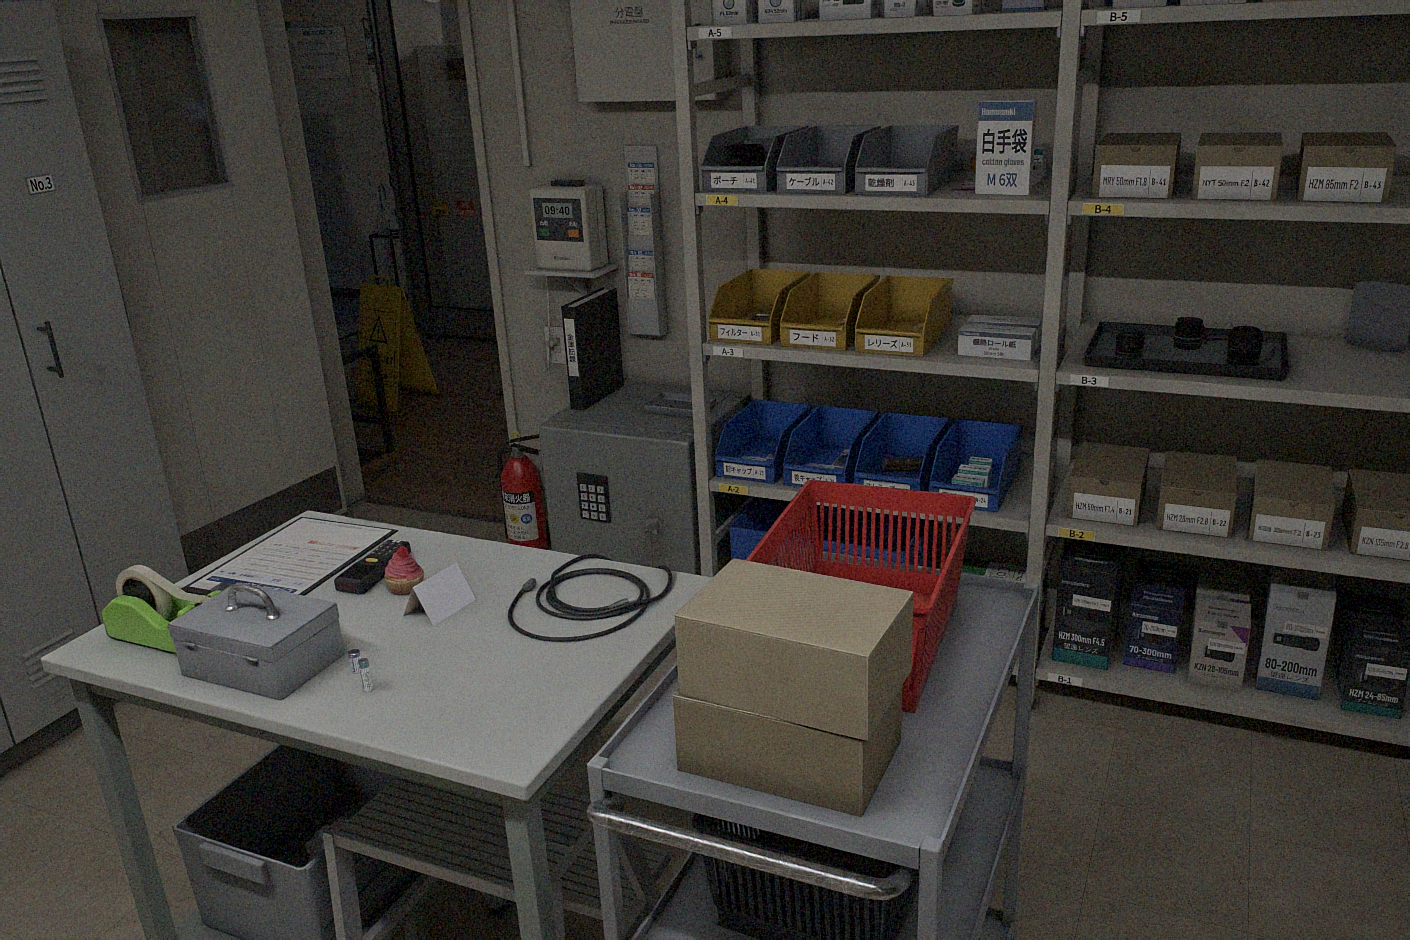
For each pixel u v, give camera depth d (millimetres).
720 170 2781
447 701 1630
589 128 3350
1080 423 3067
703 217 3303
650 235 3360
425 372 5554
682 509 3161
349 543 2133
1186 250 2807
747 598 1372
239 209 3697
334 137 7296
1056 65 2778
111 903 2422
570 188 3330
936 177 2662
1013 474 2968
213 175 3833
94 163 3255
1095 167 2449
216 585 1981
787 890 1538
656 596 1872
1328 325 2737
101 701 1844
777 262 3258
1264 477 2655
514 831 1516
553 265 3422
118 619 1811
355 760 1613
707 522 3131
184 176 3728
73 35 3151
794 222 3195
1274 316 2779
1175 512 2644
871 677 1261
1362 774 2626
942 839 1260
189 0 3438
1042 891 2330
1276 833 2457
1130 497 2676
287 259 3891
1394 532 2466
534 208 3377
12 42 2646
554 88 3350
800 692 1299
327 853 1852
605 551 3326
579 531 3339
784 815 1311
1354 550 2512
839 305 3095
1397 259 2630
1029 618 1725
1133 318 2915
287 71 3848
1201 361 2591
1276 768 2660
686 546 3201
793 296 2920
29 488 2809
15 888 2478
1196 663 2765
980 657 1636
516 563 2032
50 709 2930
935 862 1247
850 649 1254
